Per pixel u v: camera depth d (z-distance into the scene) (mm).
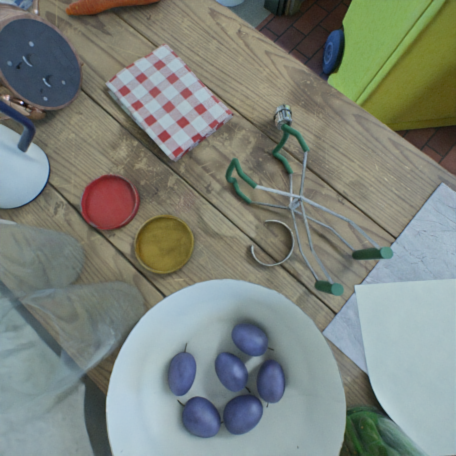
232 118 333
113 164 322
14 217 309
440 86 943
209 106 324
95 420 270
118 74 333
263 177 317
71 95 332
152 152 330
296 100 338
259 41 356
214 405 266
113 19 363
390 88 924
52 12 366
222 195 313
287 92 340
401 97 986
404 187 314
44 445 215
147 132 316
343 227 305
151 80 331
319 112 334
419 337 279
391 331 281
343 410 209
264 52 352
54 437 226
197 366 274
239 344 248
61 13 366
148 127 317
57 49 287
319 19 1397
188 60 350
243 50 353
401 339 279
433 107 1080
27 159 280
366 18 973
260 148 325
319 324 284
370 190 314
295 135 254
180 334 267
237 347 254
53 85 300
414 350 277
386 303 286
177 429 246
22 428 213
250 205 310
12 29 243
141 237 302
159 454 226
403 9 771
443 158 1239
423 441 260
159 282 294
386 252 236
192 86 327
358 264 296
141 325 224
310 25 1390
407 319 283
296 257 298
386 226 305
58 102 322
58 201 312
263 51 353
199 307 259
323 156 323
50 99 311
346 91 1171
